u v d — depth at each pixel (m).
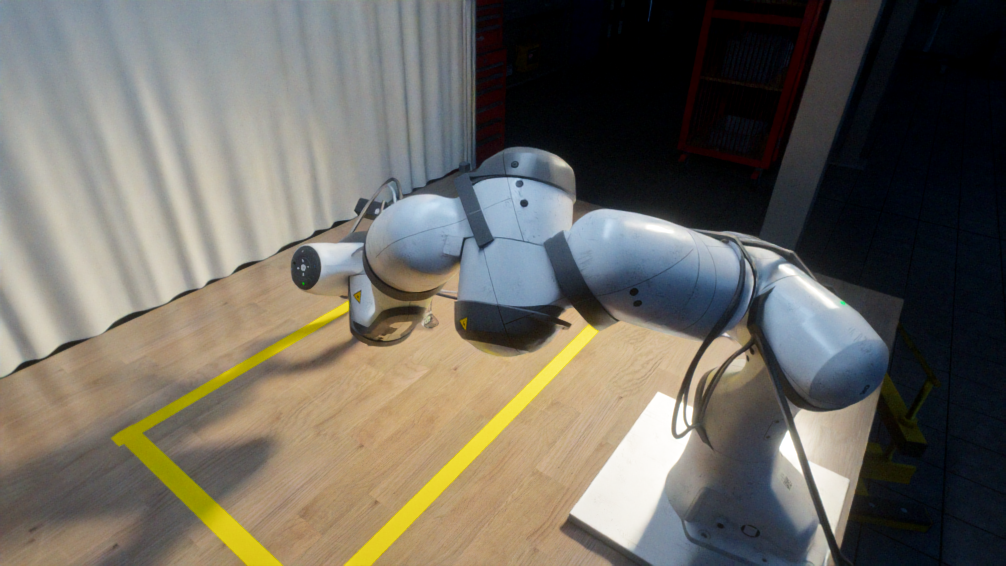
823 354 0.572
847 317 0.587
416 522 0.829
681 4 8.544
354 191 1.602
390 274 0.637
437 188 1.812
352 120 1.524
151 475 0.885
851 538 1.693
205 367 1.092
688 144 3.901
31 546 0.785
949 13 6.925
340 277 0.904
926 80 6.533
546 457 0.933
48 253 1.051
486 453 0.936
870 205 3.660
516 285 0.547
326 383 1.063
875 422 2.085
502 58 3.364
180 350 1.131
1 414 0.982
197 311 1.239
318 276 0.878
